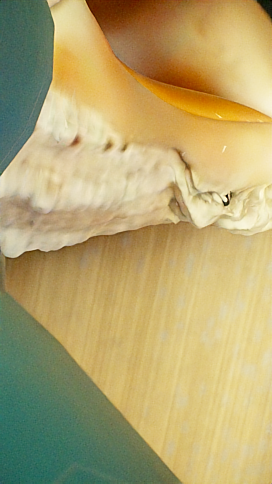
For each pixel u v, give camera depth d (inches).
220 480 9.56
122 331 9.16
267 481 9.67
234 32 8.33
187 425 9.41
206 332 9.35
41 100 3.49
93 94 6.34
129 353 9.20
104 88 6.40
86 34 6.37
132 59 8.63
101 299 9.08
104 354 9.15
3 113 3.23
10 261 8.86
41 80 3.42
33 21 3.30
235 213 7.64
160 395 9.32
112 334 9.14
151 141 6.83
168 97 7.43
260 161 7.45
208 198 7.48
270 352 9.52
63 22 6.27
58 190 6.48
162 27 8.55
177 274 9.22
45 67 3.43
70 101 6.25
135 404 9.27
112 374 9.19
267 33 8.07
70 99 6.25
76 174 6.53
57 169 6.44
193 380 9.38
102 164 6.59
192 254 9.23
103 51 6.47
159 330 9.24
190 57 8.55
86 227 7.01
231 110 7.72
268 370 9.54
